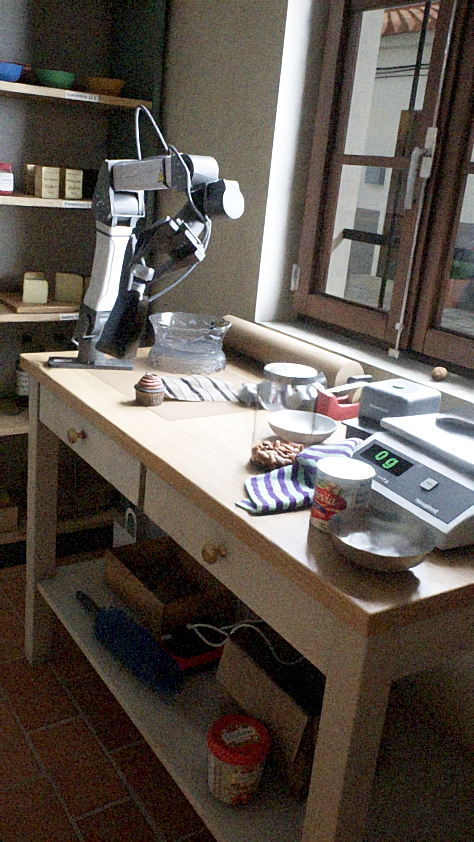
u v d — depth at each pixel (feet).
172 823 5.481
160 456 4.394
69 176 7.631
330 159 6.388
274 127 6.401
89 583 6.763
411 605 3.132
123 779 5.834
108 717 6.441
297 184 6.674
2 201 7.276
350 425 4.802
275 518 3.751
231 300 7.182
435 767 5.018
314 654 3.460
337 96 6.252
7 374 8.900
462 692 5.247
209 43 7.101
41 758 5.957
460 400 5.032
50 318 7.875
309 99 6.477
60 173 7.674
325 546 3.517
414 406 4.740
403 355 5.780
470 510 3.528
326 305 6.519
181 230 4.752
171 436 4.725
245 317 7.007
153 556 6.989
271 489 4.014
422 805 4.707
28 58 7.985
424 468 3.870
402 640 3.371
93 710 6.504
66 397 5.486
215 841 5.370
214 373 6.212
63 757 5.980
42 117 8.233
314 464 4.088
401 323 5.724
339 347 6.167
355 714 3.247
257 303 6.839
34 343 8.955
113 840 5.308
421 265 5.573
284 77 6.292
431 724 5.520
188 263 4.834
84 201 7.687
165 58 7.789
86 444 5.469
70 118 8.388
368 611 3.026
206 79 7.196
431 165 5.357
